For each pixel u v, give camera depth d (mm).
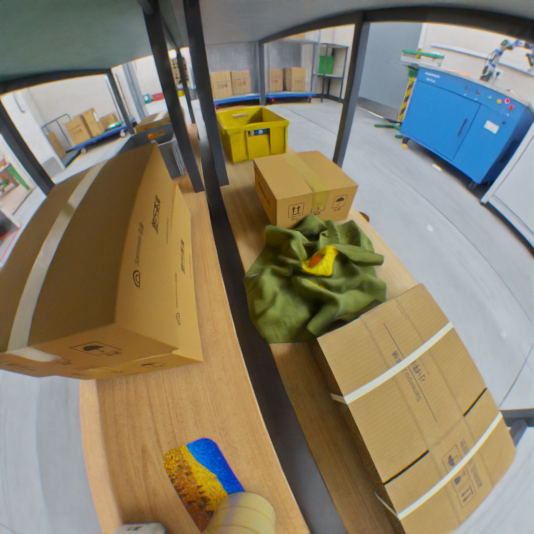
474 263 627
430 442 159
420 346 256
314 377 307
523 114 450
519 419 172
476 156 843
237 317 540
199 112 2287
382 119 2079
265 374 441
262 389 418
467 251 671
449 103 856
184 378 303
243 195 643
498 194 769
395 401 210
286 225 498
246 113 1070
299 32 601
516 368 331
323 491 250
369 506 147
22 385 302
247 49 1947
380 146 1373
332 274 422
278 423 365
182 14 320
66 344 118
